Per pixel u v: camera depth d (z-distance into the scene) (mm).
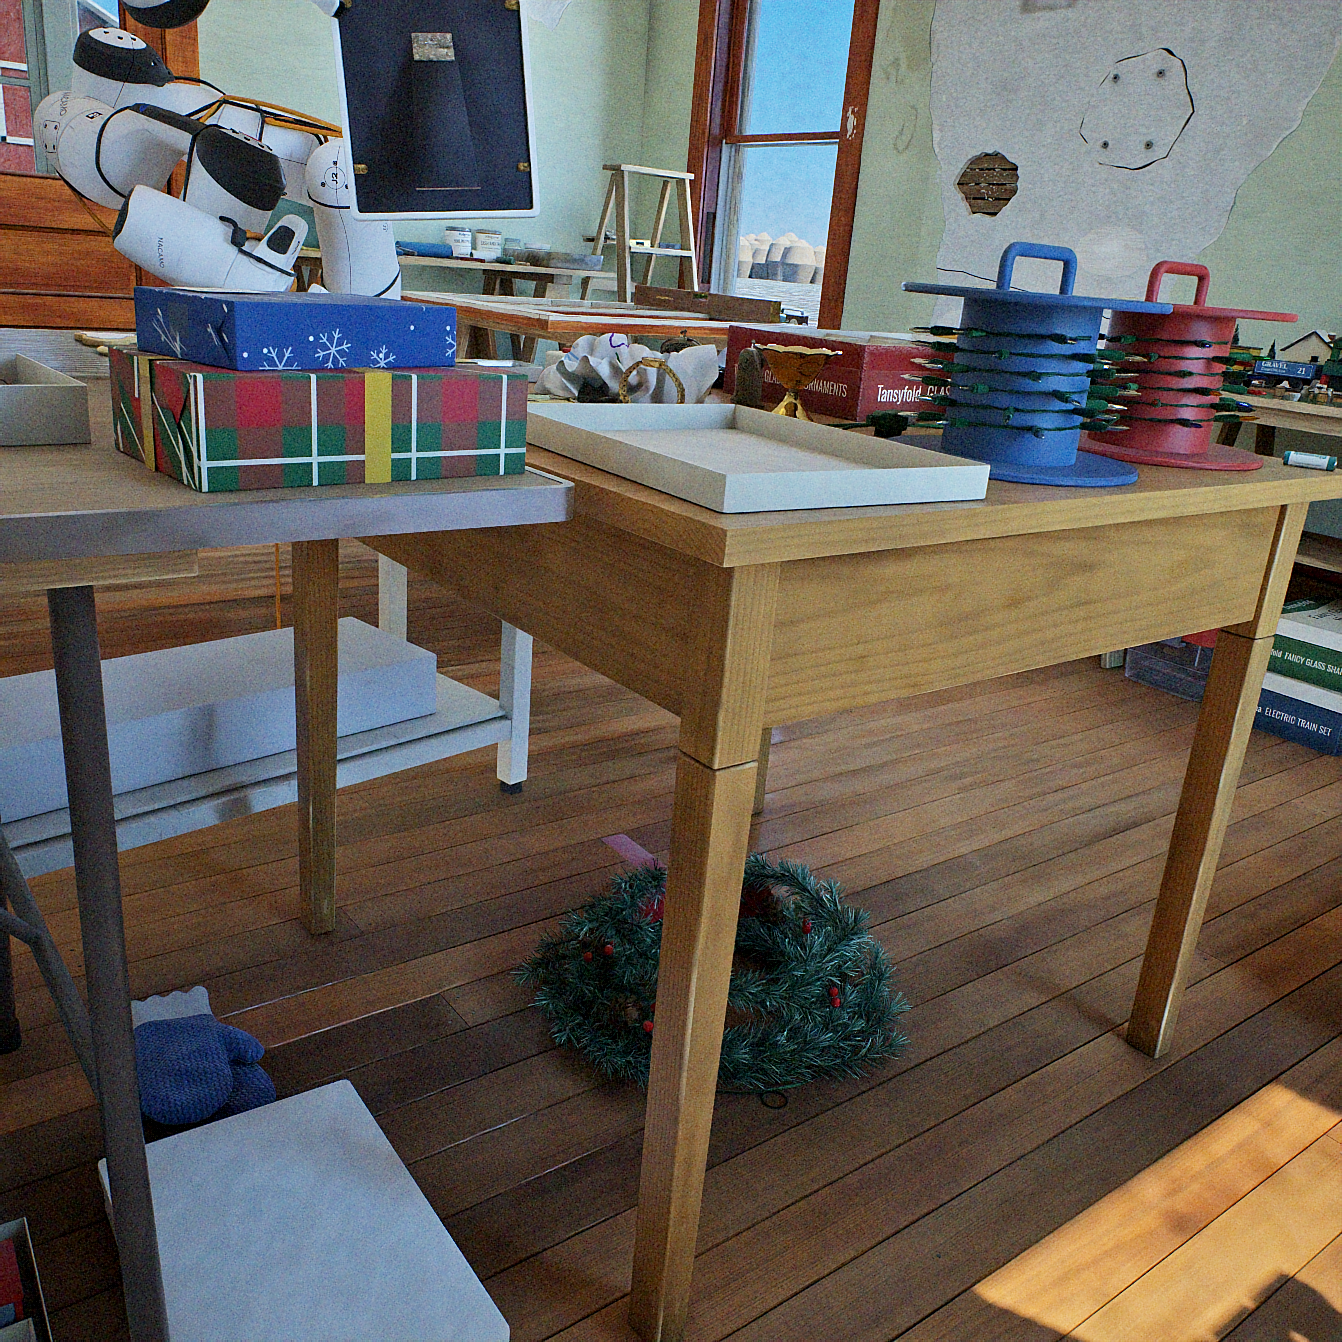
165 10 1270
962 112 4092
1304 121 3230
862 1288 1092
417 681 1886
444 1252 1025
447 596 3107
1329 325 3253
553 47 5101
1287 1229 1204
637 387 1253
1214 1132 1337
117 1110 787
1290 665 2561
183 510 578
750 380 1347
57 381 757
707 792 839
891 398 1330
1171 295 3592
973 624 973
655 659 881
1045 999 1561
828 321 4692
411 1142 1223
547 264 4719
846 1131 1290
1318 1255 1174
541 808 1975
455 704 1977
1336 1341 1078
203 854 1745
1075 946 1693
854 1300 1079
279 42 4452
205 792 1607
